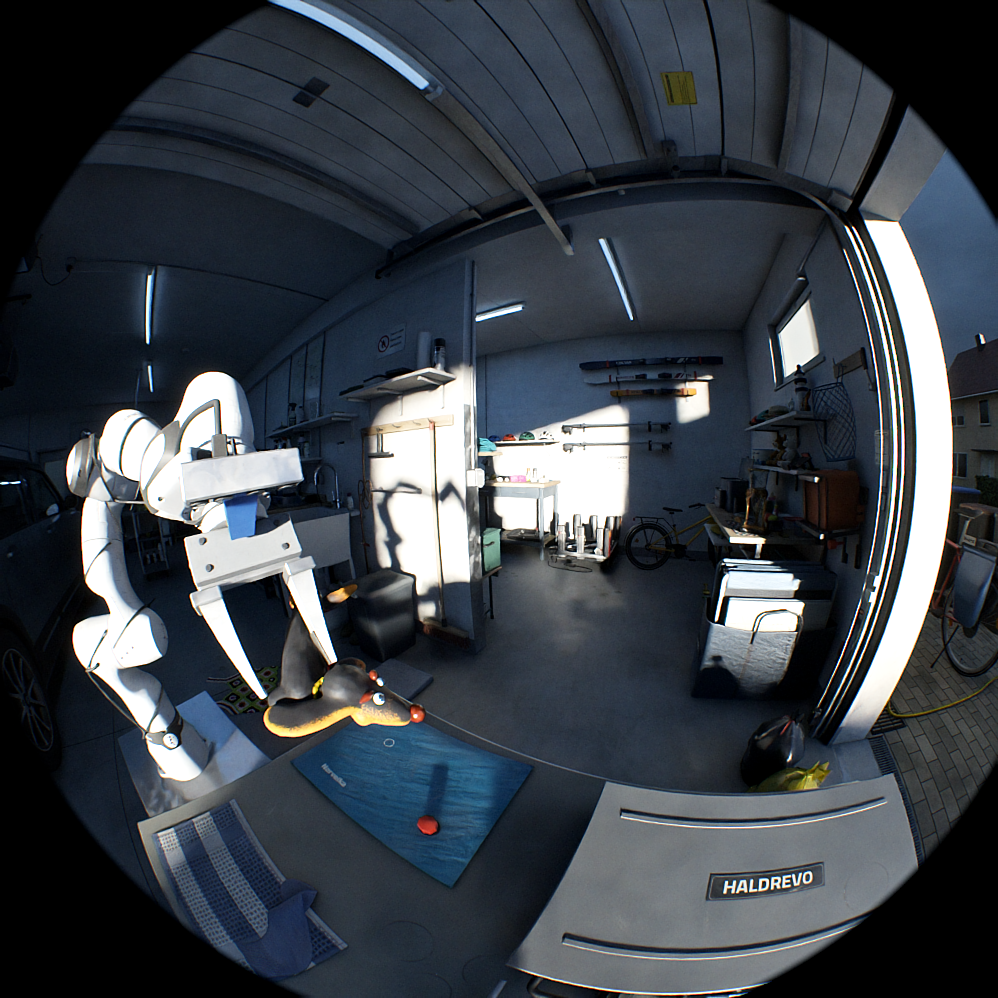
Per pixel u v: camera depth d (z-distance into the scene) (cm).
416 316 169.4
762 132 31.8
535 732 113.7
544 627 210.2
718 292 201.6
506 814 29.8
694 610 212.6
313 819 21.9
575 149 68.5
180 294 112.0
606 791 26.6
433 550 180.6
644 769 85.3
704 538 317.1
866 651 59.4
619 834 19.6
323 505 233.6
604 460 363.8
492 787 34.4
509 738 110.3
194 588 203.6
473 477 163.4
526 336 352.7
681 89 29.4
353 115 39.9
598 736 108.1
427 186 86.9
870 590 59.5
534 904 14.2
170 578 207.8
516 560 360.3
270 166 46.8
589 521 380.6
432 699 134.3
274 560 21.5
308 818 21.7
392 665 154.6
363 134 50.2
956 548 53.4
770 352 191.0
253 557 19.8
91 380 115.9
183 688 84.1
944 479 36.7
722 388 289.1
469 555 169.3
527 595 265.2
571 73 32.5
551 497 400.6
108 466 21.0
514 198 99.8
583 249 173.6
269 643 156.6
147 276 70.7
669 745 95.1
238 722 83.2
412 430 178.3
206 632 143.9
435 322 162.9
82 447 15.2
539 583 291.2
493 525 446.4
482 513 452.9
